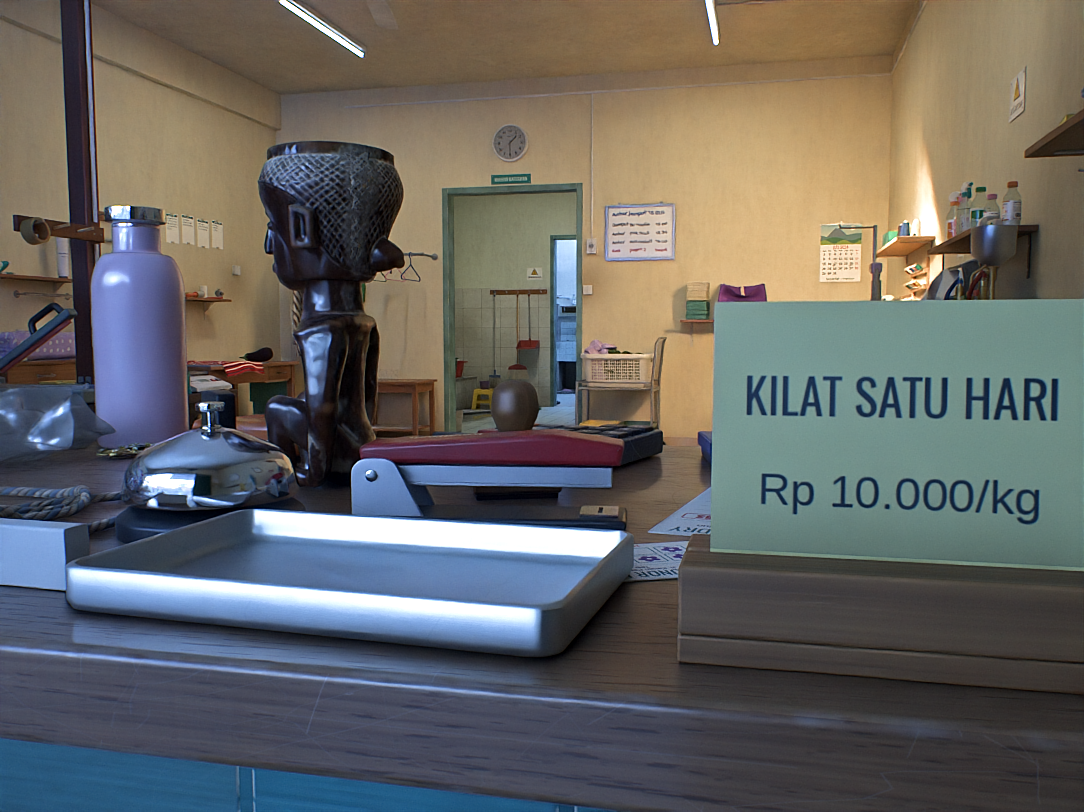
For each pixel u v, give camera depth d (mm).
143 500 407
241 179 7627
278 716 262
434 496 528
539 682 248
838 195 7103
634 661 264
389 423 8103
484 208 11817
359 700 255
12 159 5328
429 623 270
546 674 254
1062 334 258
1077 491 258
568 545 363
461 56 6969
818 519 273
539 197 11643
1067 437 258
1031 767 217
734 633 258
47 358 5062
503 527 370
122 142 6225
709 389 7446
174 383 749
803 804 230
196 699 267
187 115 6909
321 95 8002
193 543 372
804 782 229
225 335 7444
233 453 418
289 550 384
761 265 7276
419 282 7935
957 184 4422
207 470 407
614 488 554
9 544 340
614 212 7495
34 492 522
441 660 265
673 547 399
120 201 6217
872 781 225
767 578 255
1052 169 2922
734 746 232
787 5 5885
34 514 452
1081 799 215
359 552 380
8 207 5306
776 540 276
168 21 6175
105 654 274
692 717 234
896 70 6722
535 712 244
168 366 743
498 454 432
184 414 762
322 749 259
